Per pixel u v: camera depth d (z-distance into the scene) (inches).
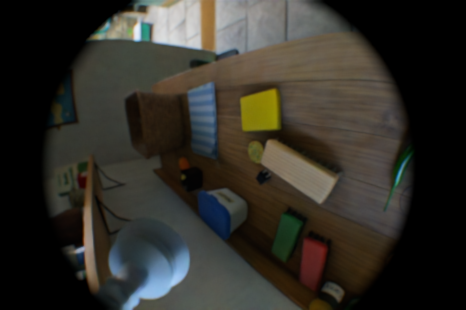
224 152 23.78
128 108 38.79
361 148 10.88
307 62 12.32
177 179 42.16
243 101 17.48
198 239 24.88
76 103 44.58
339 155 12.21
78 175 29.71
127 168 52.52
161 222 3.34
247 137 19.51
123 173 48.62
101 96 48.86
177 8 86.92
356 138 11.00
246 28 55.56
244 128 18.27
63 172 31.15
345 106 11.08
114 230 25.88
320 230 14.78
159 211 31.38
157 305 15.49
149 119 27.32
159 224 3.32
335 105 11.61
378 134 9.84
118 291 2.06
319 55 11.47
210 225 22.55
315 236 15.31
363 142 10.69
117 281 2.25
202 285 18.02
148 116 27.07
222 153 24.22
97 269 10.32
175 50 59.62
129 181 43.52
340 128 11.73
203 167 29.77
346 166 11.96
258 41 53.13
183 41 89.57
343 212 12.81
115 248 2.87
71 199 22.05
